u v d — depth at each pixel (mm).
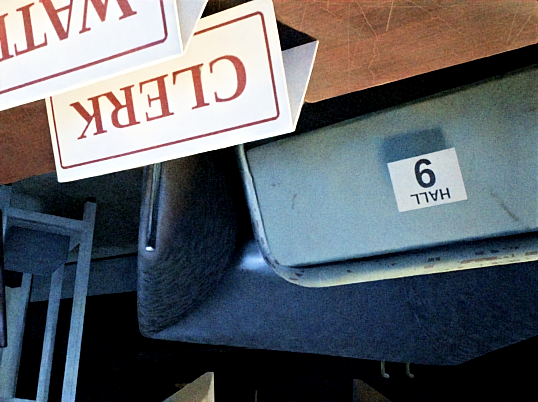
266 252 926
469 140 743
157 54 394
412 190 787
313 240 880
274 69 457
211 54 484
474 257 750
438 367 2215
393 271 812
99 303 3896
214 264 1387
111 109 537
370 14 468
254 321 1670
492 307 1348
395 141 797
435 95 764
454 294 1427
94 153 549
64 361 3937
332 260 867
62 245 3110
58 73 434
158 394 2861
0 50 461
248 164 935
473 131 740
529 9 448
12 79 456
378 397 164
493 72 1209
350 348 1690
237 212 1430
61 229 3071
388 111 799
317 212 872
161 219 1152
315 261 882
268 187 916
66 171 568
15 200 3266
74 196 3145
